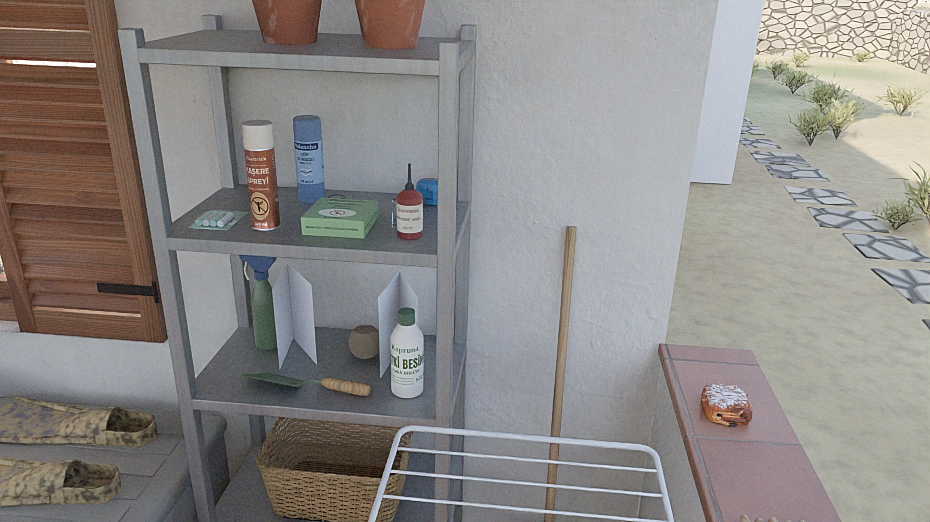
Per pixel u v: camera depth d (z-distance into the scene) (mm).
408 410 1509
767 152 7287
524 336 1802
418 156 1642
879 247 4882
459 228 1463
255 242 1362
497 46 1527
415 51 1284
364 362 1681
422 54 1247
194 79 1624
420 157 1643
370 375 1630
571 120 1573
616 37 1495
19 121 1694
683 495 1475
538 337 1799
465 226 1650
